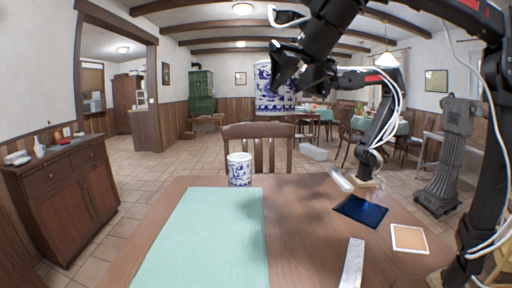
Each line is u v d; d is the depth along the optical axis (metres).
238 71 5.920
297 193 0.591
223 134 0.978
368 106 4.581
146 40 2.598
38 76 0.785
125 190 1.978
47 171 0.712
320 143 4.024
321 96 0.406
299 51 0.263
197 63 5.346
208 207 0.509
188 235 0.391
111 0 1.470
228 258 0.330
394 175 2.248
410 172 2.283
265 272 0.296
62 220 0.784
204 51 5.156
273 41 0.231
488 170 0.114
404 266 0.250
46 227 0.622
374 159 0.564
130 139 4.727
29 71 0.673
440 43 1.894
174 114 4.178
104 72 4.437
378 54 3.775
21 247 0.499
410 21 1.968
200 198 0.551
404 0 0.152
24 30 0.485
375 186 0.589
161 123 3.478
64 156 0.875
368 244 0.339
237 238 0.388
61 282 0.593
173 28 3.003
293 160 3.020
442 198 1.179
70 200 0.900
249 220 0.452
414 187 1.844
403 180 2.068
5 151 0.511
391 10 1.862
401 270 0.244
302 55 0.261
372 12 2.010
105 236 1.177
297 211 0.495
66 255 0.724
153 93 3.163
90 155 1.145
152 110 3.251
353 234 0.380
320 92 0.413
